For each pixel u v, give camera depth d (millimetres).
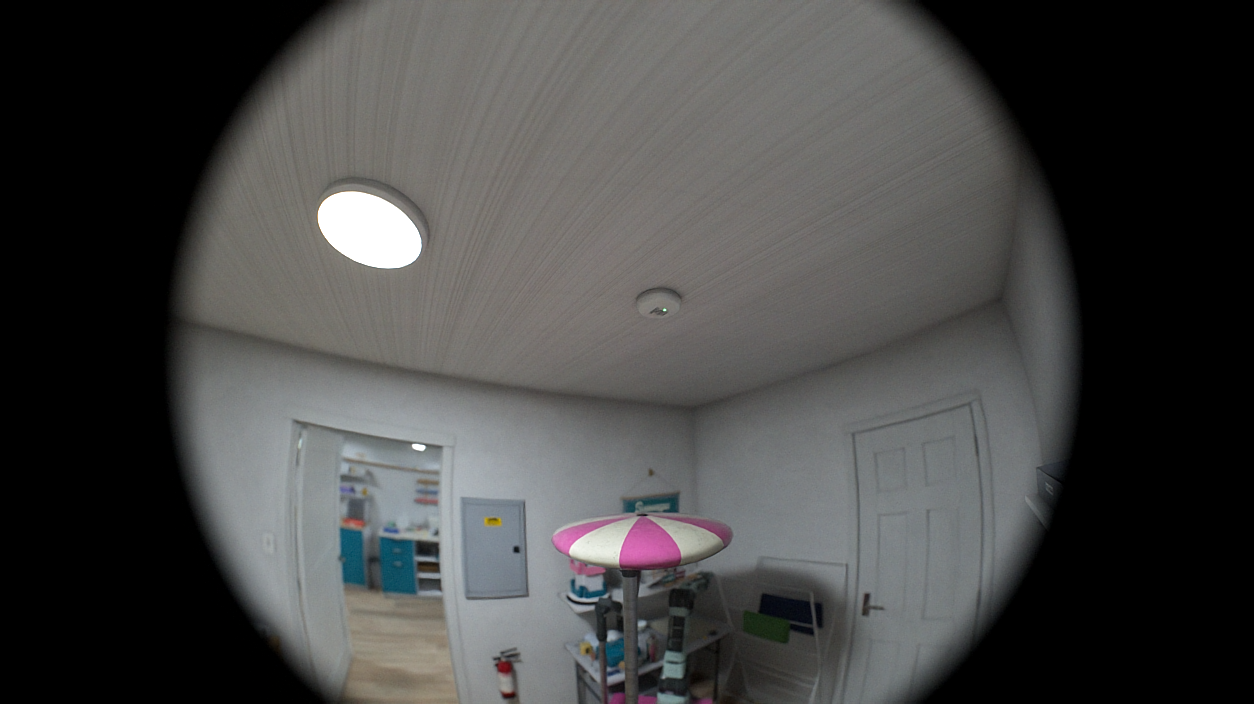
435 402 1604
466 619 1246
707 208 590
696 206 586
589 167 494
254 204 359
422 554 3036
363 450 5519
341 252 563
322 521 1334
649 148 457
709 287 880
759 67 299
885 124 328
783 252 710
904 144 350
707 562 2094
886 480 1205
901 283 785
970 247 549
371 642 1507
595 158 476
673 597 1191
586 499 1908
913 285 787
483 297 896
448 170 458
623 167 496
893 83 255
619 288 884
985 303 830
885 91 273
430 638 1918
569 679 1353
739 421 2180
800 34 236
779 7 208
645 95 362
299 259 580
